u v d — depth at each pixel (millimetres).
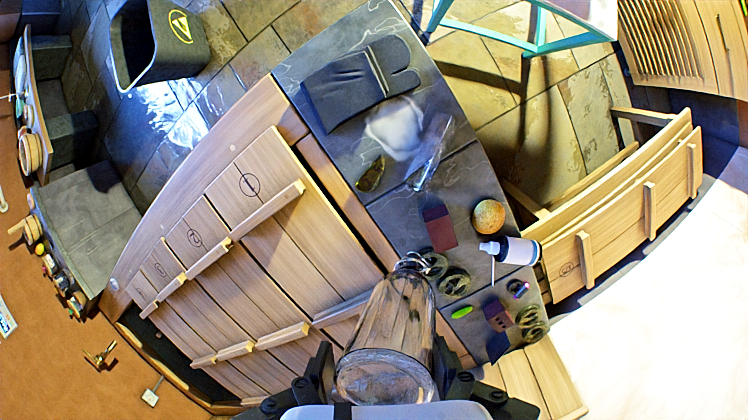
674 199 521
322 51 428
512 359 678
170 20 588
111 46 497
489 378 670
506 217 535
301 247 568
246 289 630
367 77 427
